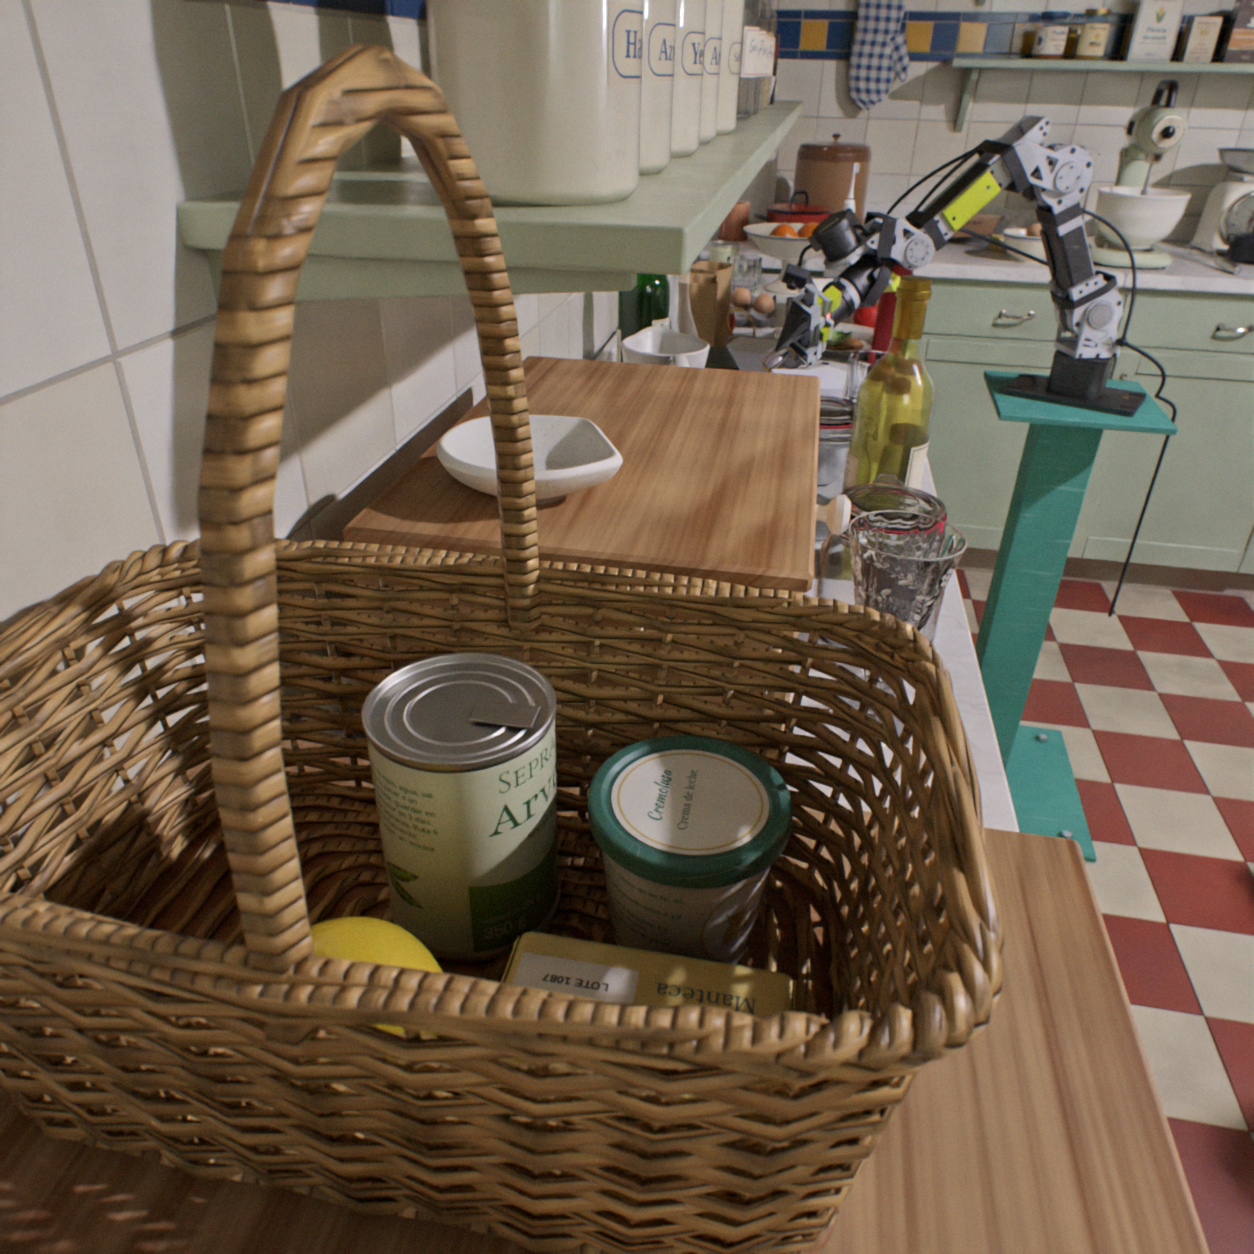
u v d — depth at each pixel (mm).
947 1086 351
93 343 433
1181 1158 1347
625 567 550
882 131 2883
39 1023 268
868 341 1870
